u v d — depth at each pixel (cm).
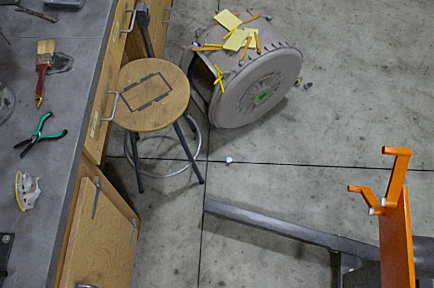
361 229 175.6
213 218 179.0
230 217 164.0
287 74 176.3
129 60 176.2
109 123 192.2
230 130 199.0
